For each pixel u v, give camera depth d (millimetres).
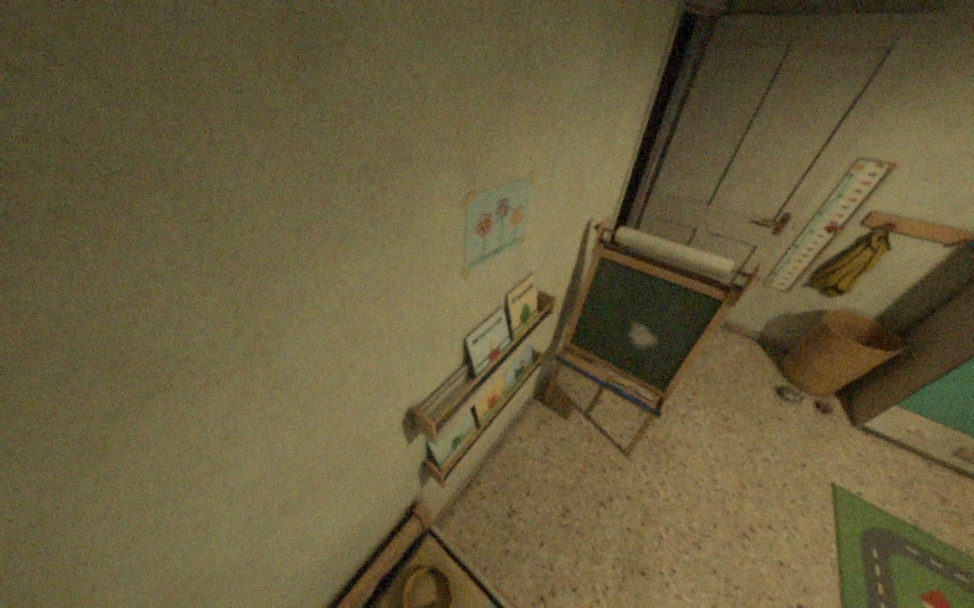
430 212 626
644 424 1704
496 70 605
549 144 886
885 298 2027
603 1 797
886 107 1655
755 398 2202
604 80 989
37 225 264
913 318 1994
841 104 1667
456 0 478
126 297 326
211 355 415
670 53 4507
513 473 1777
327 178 438
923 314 1957
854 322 2159
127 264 317
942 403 1709
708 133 2070
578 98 906
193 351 397
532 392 2092
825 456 1900
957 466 1808
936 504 1714
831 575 1470
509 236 924
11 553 340
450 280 781
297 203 420
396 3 413
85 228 285
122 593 456
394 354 728
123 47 261
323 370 579
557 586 1413
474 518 1605
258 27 320
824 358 2080
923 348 1853
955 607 1393
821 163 1809
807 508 1682
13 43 224
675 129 2195
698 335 1364
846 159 1831
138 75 273
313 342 535
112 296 318
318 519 765
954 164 1615
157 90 285
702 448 1917
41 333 291
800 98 1746
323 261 486
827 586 1439
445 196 640
